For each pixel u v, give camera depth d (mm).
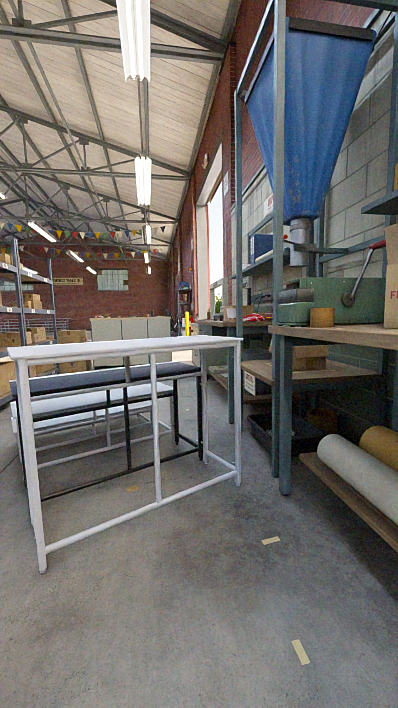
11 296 22229
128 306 23749
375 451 1319
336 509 1404
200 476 1721
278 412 1640
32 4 5126
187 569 1089
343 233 2115
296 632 865
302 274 2708
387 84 1681
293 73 1551
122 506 1462
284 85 1438
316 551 1159
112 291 23412
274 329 1390
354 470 1158
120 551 1181
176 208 12564
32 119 8207
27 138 9545
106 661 803
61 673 778
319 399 2457
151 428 2482
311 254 2452
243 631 871
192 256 9477
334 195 2196
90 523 1346
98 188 12536
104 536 1264
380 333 747
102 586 1028
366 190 1880
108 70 6139
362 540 1209
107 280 23384
